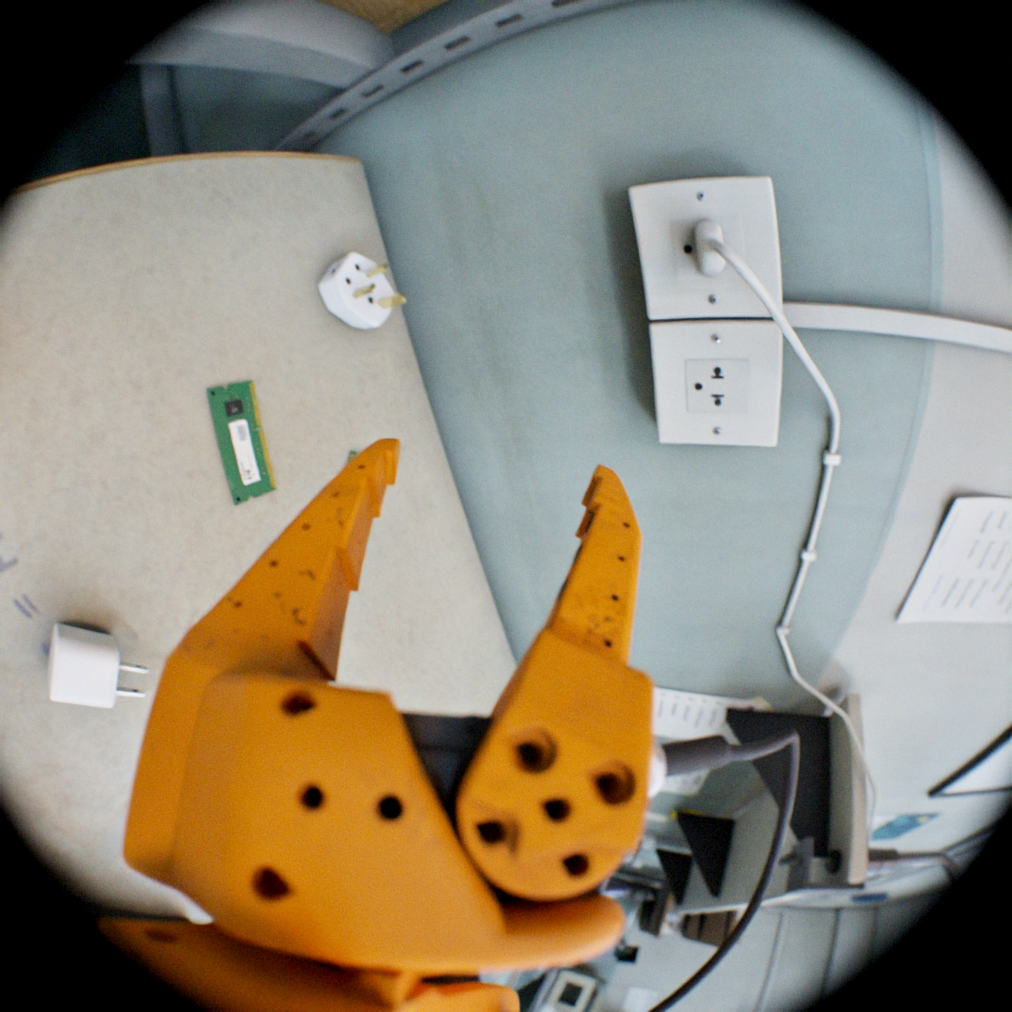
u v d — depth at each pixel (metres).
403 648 0.333
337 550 0.068
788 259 0.178
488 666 0.477
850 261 0.157
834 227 0.151
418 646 0.352
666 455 0.295
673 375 0.231
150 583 0.149
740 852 0.497
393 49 0.160
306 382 0.232
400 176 0.243
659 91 0.147
